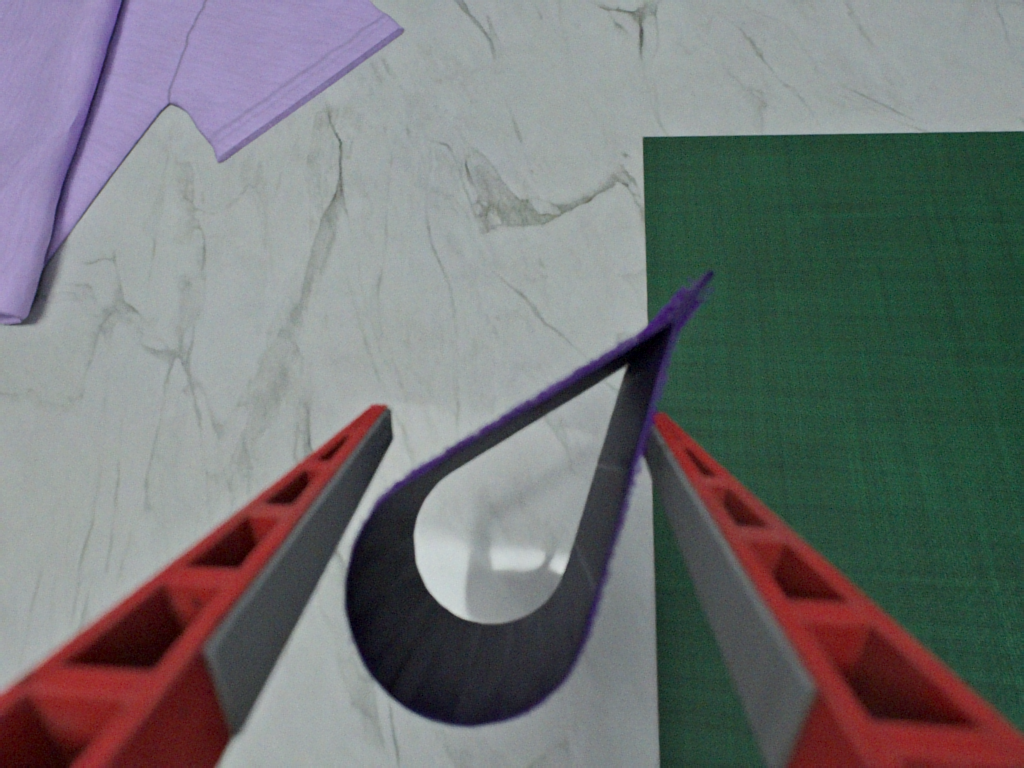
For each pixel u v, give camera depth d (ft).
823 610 0.178
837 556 0.644
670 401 0.727
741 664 0.194
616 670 0.632
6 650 0.710
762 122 0.874
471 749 0.620
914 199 0.793
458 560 0.691
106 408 0.817
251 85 0.999
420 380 0.781
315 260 0.870
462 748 0.621
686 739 0.597
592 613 0.274
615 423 0.405
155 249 0.910
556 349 0.776
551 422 0.740
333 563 0.706
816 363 0.725
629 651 0.637
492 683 0.318
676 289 0.782
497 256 0.838
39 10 1.092
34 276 0.868
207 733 0.166
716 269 0.786
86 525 0.757
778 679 0.166
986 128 0.828
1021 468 0.656
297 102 0.976
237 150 0.964
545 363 0.771
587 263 0.818
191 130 0.995
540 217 0.855
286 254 0.879
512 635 0.395
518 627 0.409
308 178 0.929
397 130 0.945
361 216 0.890
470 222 0.865
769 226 0.801
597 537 0.325
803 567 0.206
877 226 0.784
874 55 0.897
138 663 0.181
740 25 0.948
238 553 0.228
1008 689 0.583
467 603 0.673
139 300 0.878
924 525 0.645
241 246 0.894
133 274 0.897
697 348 0.749
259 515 0.233
